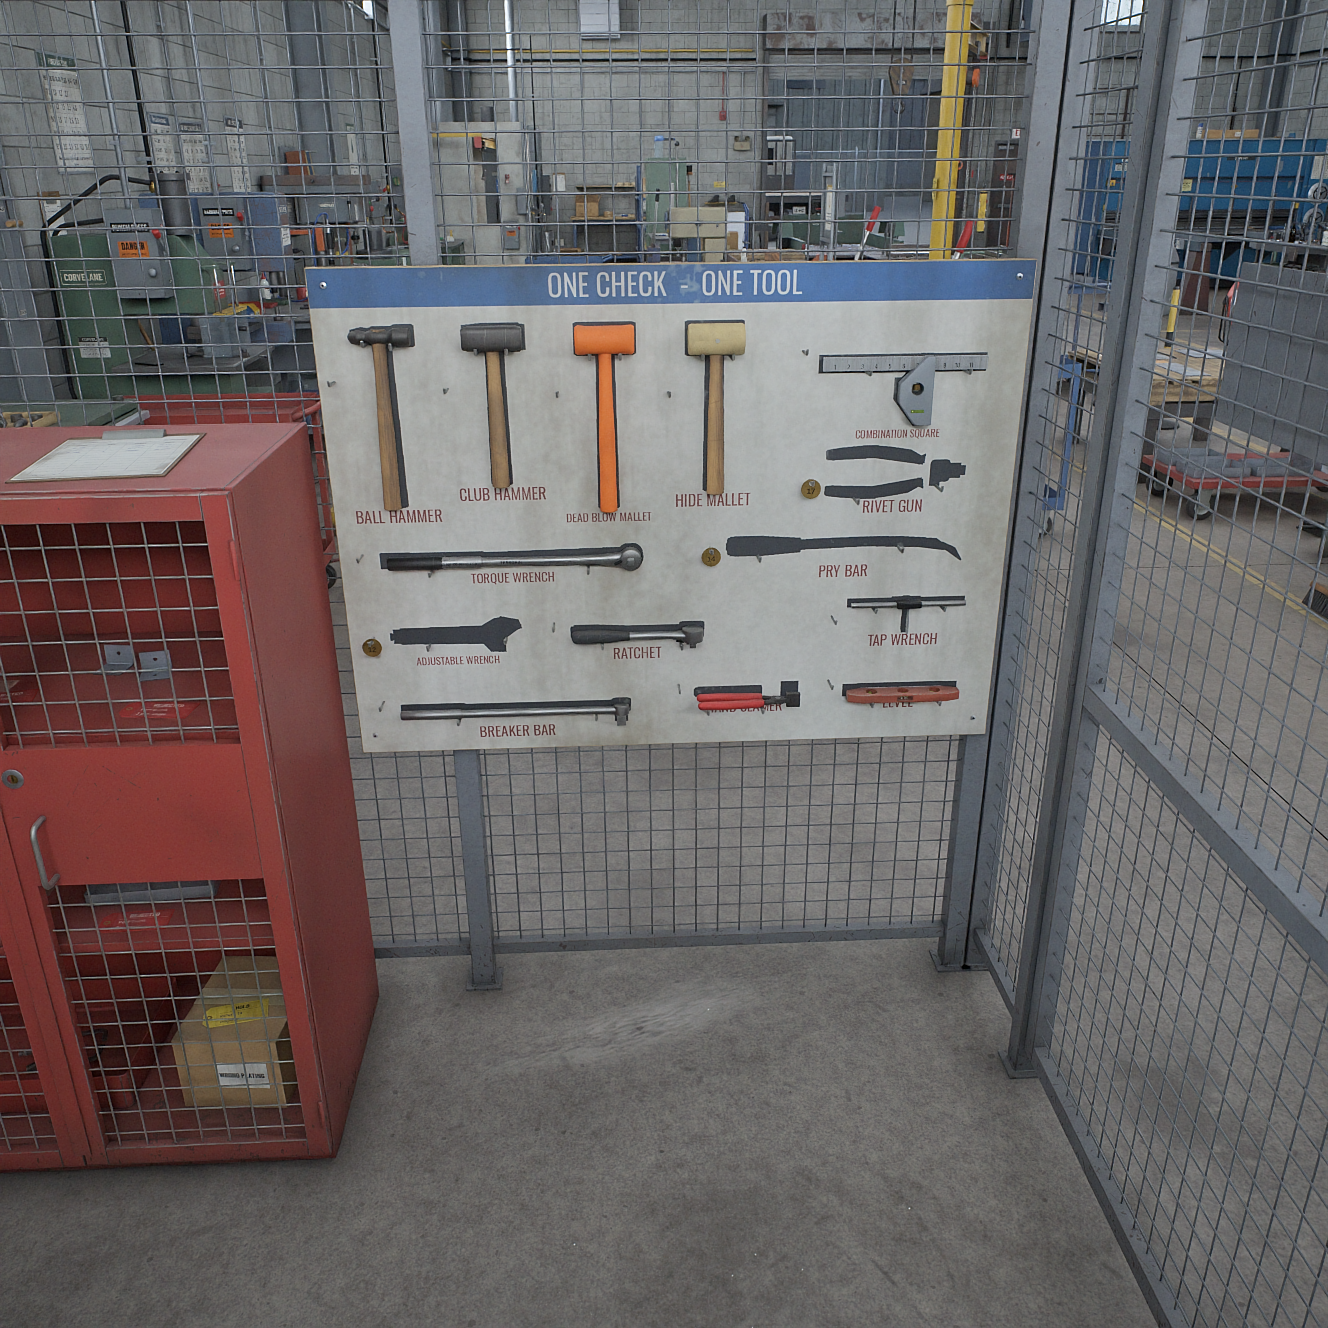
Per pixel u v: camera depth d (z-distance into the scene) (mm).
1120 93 1862
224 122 7968
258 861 1938
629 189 21644
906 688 2405
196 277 5178
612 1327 1895
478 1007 2620
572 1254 2023
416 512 2223
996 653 2427
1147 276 1760
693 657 2369
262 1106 2151
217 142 7821
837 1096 2362
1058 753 2128
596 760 3708
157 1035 2393
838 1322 1900
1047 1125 2286
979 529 2294
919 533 2291
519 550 2262
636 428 2182
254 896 2151
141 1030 2464
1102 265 17121
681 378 2150
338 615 4931
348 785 2409
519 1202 2126
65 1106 2111
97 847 1912
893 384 2175
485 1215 2100
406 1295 1952
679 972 2729
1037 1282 1965
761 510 2256
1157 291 1770
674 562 2288
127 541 2213
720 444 2157
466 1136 2271
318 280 2052
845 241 25779
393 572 2266
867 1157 2216
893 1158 2213
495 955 2708
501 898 3011
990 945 2635
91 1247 2044
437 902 2997
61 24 5582
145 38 6619
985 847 2611
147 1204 2128
